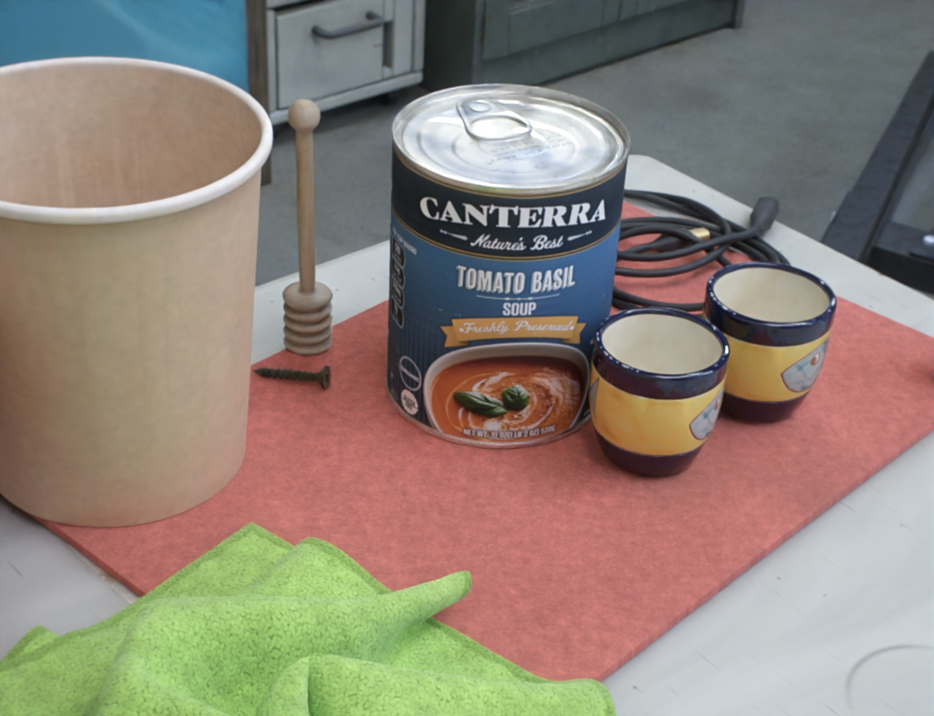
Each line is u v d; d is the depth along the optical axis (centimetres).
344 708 47.8
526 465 63.8
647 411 60.8
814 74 315.7
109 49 175.4
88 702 49.5
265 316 72.8
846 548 61.3
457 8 287.7
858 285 77.3
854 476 64.2
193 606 49.7
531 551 59.5
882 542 61.7
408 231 61.4
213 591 56.7
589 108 64.5
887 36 332.3
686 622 57.6
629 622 56.7
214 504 60.9
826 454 65.3
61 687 52.1
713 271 76.8
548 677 54.3
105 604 57.0
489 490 62.4
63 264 52.6
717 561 59.6
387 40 285.8
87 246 52.3
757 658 56.3
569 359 63.3
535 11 293.4
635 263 77.1
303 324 68.7
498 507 61.5
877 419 67.5
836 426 66.9
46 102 60.7
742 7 330.4
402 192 61.0
